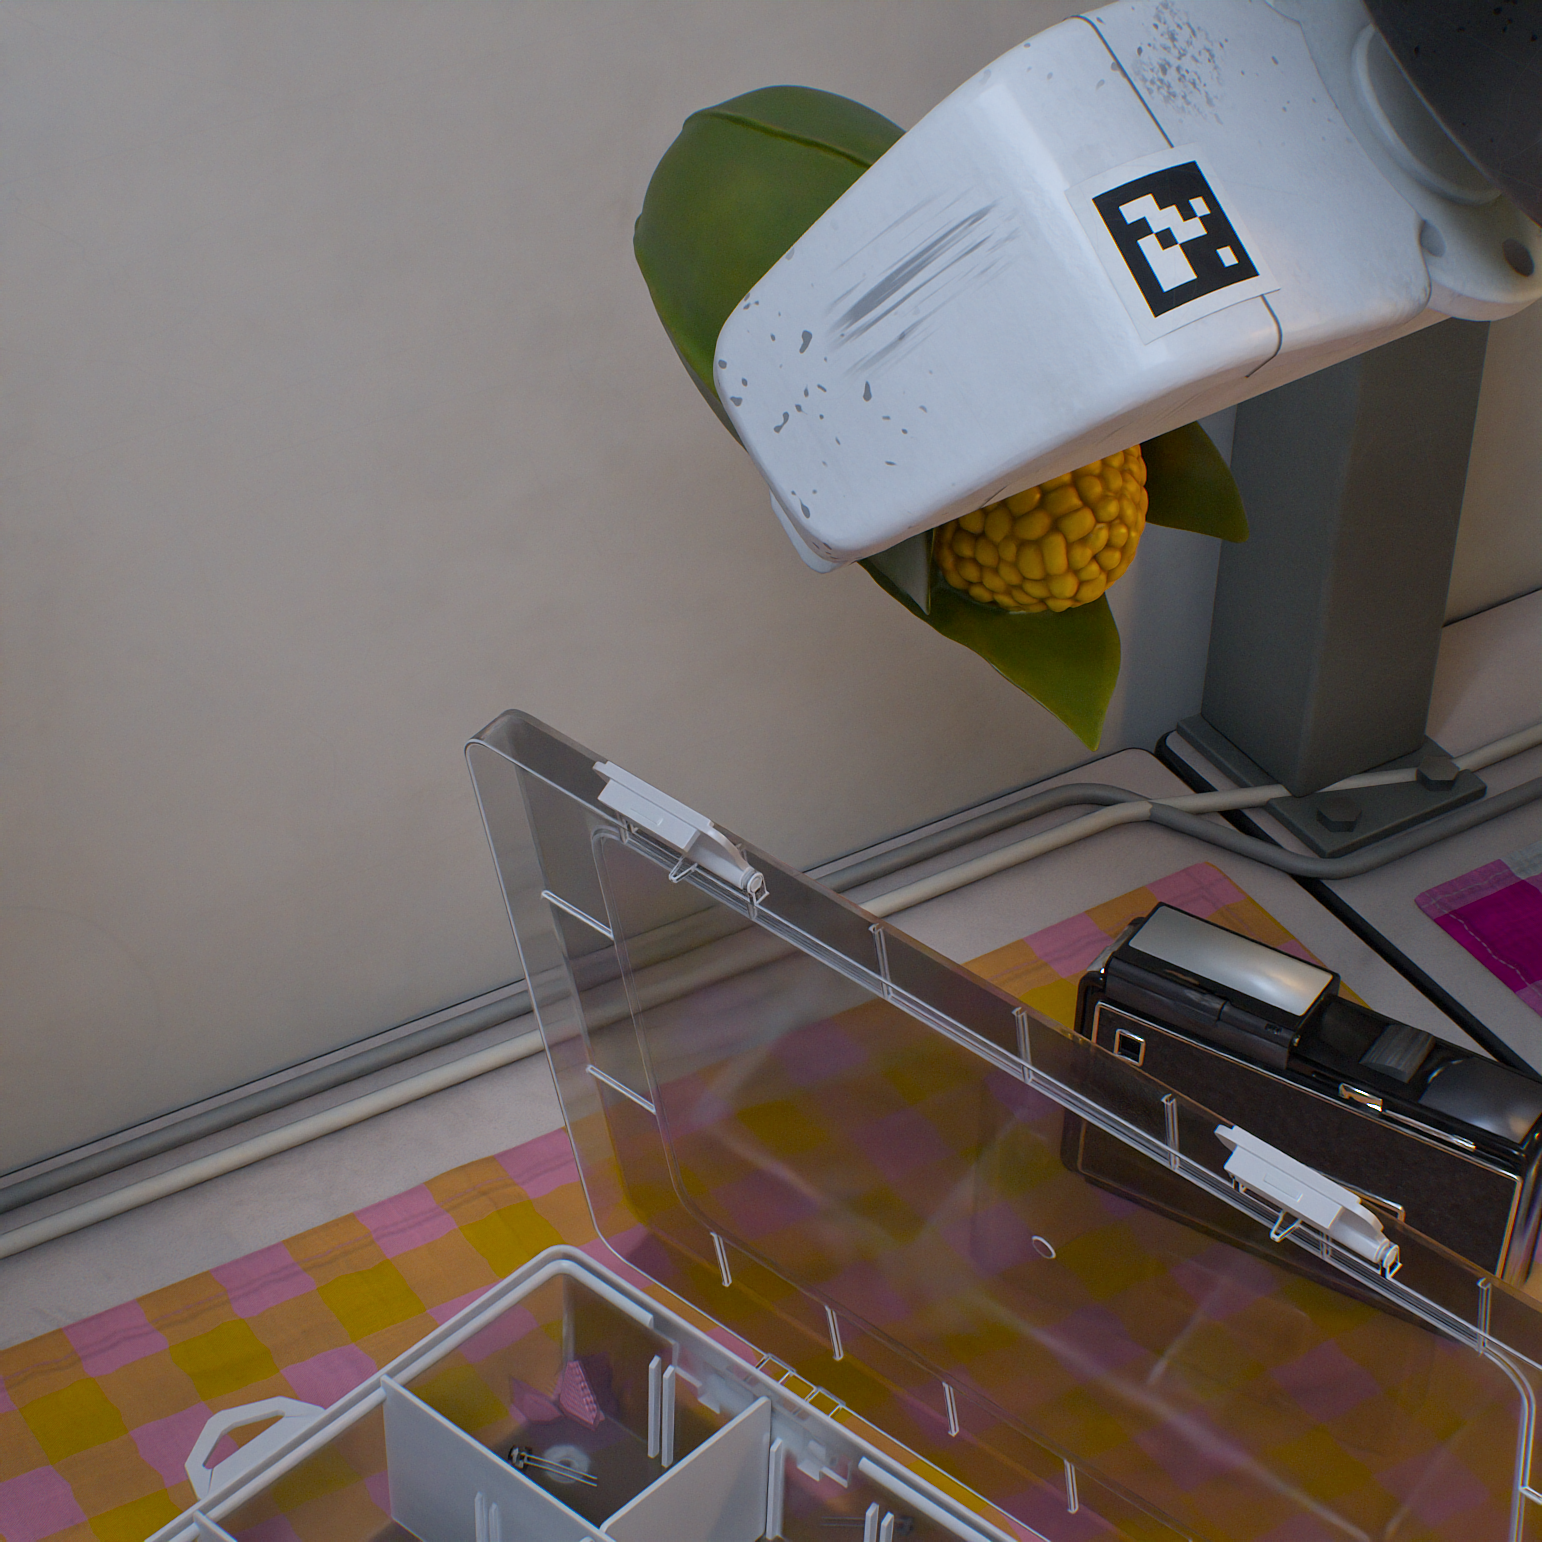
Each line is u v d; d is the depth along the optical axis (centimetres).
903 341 48.1
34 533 83.5
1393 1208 87.8
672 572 95.4
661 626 96.2
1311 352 48.4
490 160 84.8
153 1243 91.3
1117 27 47.8
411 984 98.5
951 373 47.8
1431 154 52.0
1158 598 106.6
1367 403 97.5
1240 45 49.3
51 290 80.1
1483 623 113.9
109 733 88.0
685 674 97.7
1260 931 101.7
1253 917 102.2
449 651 92.6
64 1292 89.8
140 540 85.3
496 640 93.3
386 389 86.9
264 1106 94.6
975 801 107.1
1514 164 47.0
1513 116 46.5
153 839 90.6
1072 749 108.2
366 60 81.3
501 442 89.8
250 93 80.1
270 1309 89.5
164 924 92.4
